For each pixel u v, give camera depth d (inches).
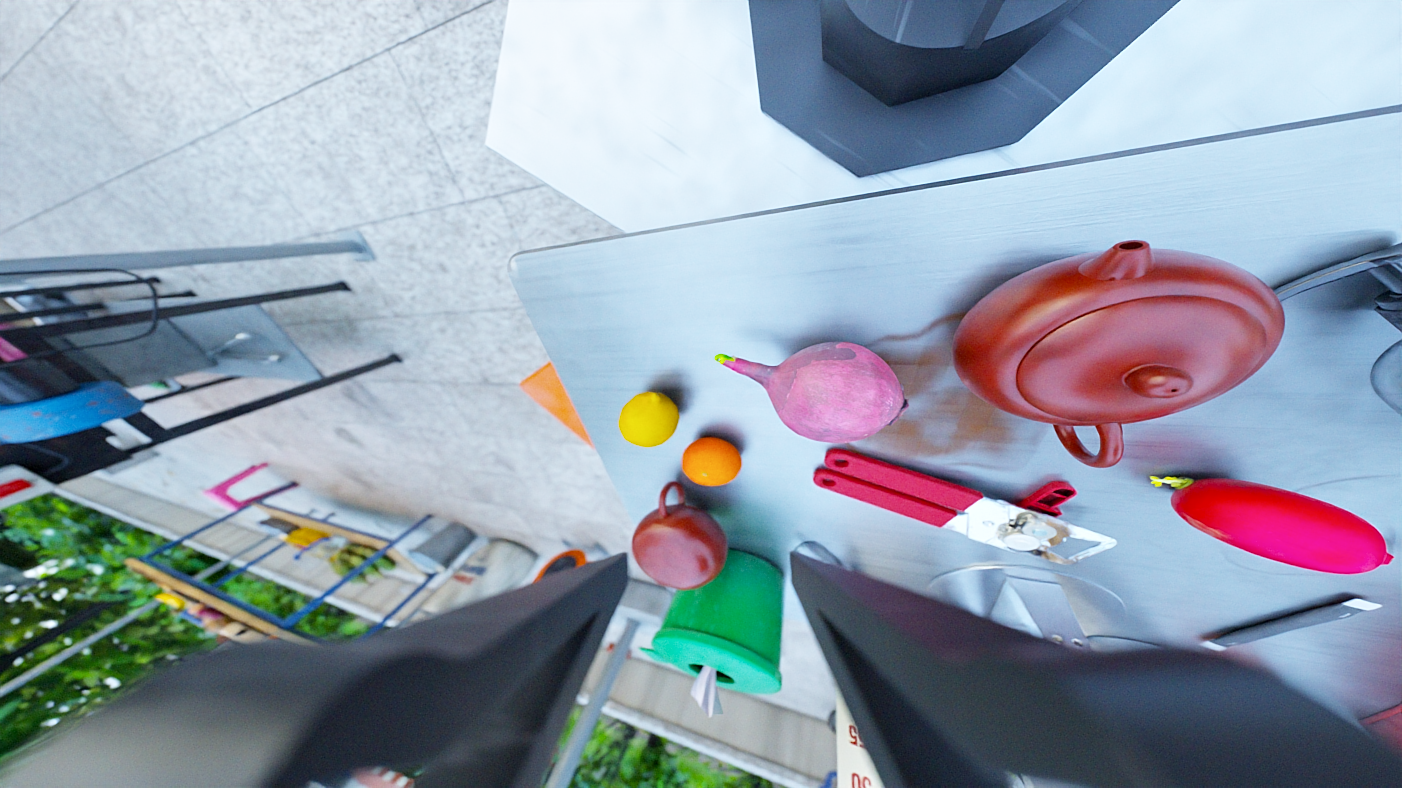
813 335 8.69
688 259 8.44
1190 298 4.53
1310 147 4.90
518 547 78.40
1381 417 6.46
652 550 12.40
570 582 2.70
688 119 9.71
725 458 10.82
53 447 26.03
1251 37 6.48
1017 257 6.59
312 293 39.59
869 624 2.13
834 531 13.09
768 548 15.10
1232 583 9.49
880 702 2.21
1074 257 5.59
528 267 9.92
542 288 10.22
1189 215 5.63
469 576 71.60
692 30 8.60
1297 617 9.38
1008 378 5.90
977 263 6.82
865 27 5.81
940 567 12.58
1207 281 4.52
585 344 11.05
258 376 46.62
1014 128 7.81
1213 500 7.34
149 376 43.12
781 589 15.18
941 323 7.67
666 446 12.94
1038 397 5.75
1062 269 5.43
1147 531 9.29
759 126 9.35
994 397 6.37
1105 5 6.53
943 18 5.47
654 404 9.93
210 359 47.44
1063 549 10.47
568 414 27.00
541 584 2.65
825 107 8.50
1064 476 9.02
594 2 8.81
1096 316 4.92
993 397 6.39
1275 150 5.01
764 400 10.34
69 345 41.14
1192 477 8.10
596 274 9.42
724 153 9.94
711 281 8.61
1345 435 6.78
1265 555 6.97
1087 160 5.63
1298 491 7.63
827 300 8.08
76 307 45.54
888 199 6.63
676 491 14.51
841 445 10.53
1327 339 6.04
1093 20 6.67
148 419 30.44
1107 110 7.49
